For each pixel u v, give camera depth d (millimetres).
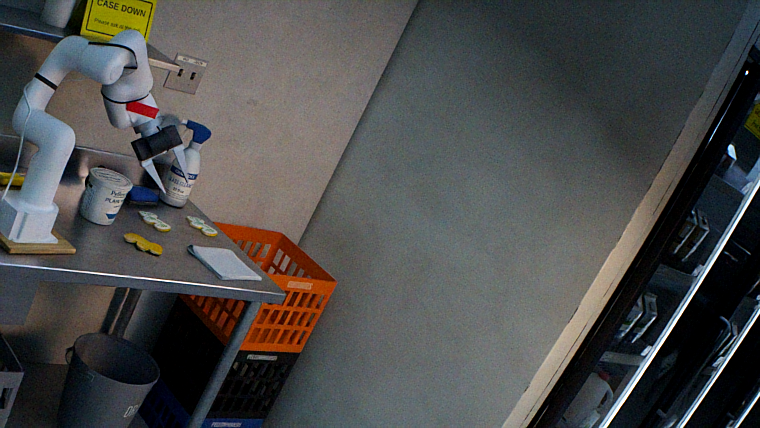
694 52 2073
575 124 2398
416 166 2881
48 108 2507
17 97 2437
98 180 2352
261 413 3220
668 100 2153
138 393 2712
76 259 2192
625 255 2376
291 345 3066
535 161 2516
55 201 2447
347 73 2912
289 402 3375
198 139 2680
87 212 2411
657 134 2190
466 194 2725
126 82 2123
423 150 2854
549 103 2463
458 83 2726
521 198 2563
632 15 2212
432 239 2839
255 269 2598
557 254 2472
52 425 2809
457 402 2772
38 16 2243
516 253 2586
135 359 2880
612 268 2384
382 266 3011
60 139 2028
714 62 2029
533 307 2545
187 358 3077
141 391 2714
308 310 2992
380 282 3019
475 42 2661
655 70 2175
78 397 2722
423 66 2836
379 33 2856
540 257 2519
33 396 2896
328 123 3020
